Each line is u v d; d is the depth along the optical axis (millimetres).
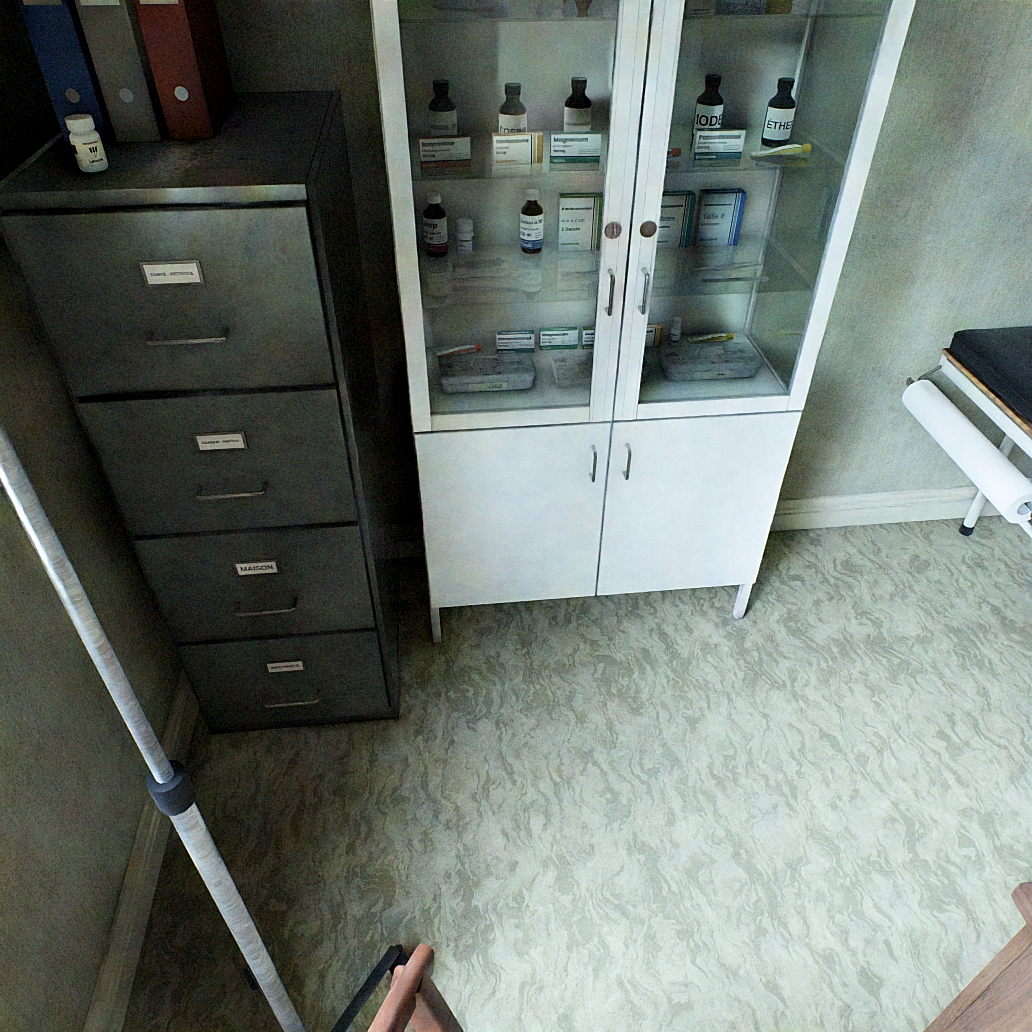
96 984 1452
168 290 1245
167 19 1248
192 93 1317
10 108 1360
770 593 2391
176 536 1565
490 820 1828
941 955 1610
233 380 1357
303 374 1364
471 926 1649
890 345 2220
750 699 2092
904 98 1801
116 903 1558
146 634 1799
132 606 1732
